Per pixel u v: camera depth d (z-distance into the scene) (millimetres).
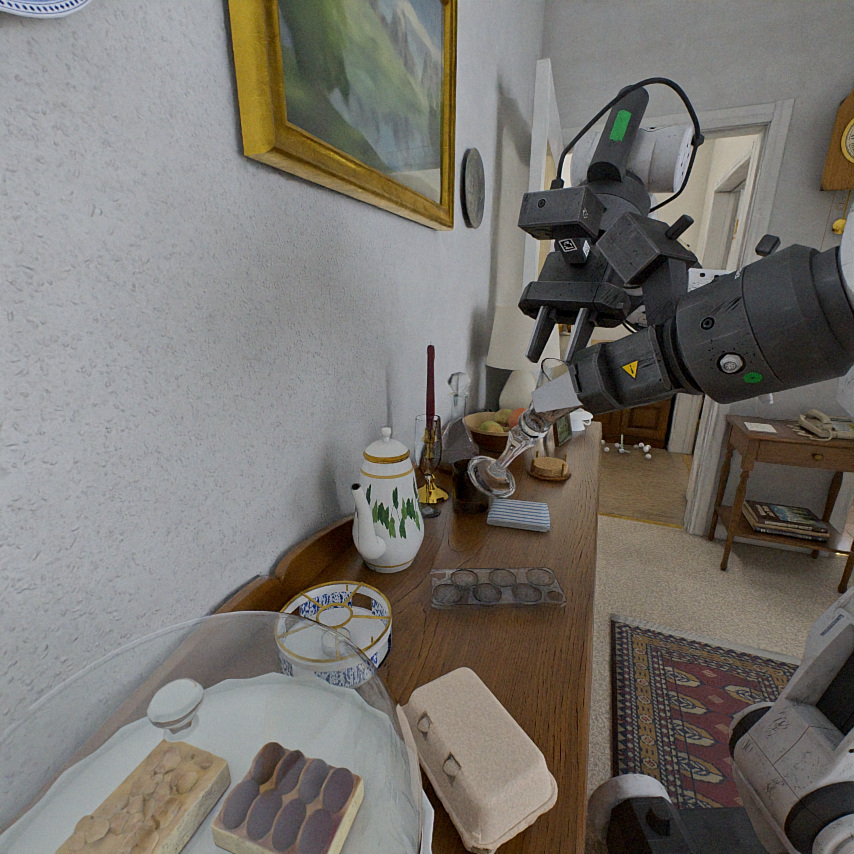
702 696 1500
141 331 445
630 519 2692
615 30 2062
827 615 674
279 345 638
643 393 331
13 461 358
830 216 1963
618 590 2048
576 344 467
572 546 834
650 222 347
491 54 1425
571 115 2215
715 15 1924
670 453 3827
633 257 332
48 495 384
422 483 1111
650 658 1657
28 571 376
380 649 582
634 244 330
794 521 2085
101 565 433
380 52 747
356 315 827
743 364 282
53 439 383
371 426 932
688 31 1970
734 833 973
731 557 2308
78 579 415
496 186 1661
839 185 1824
